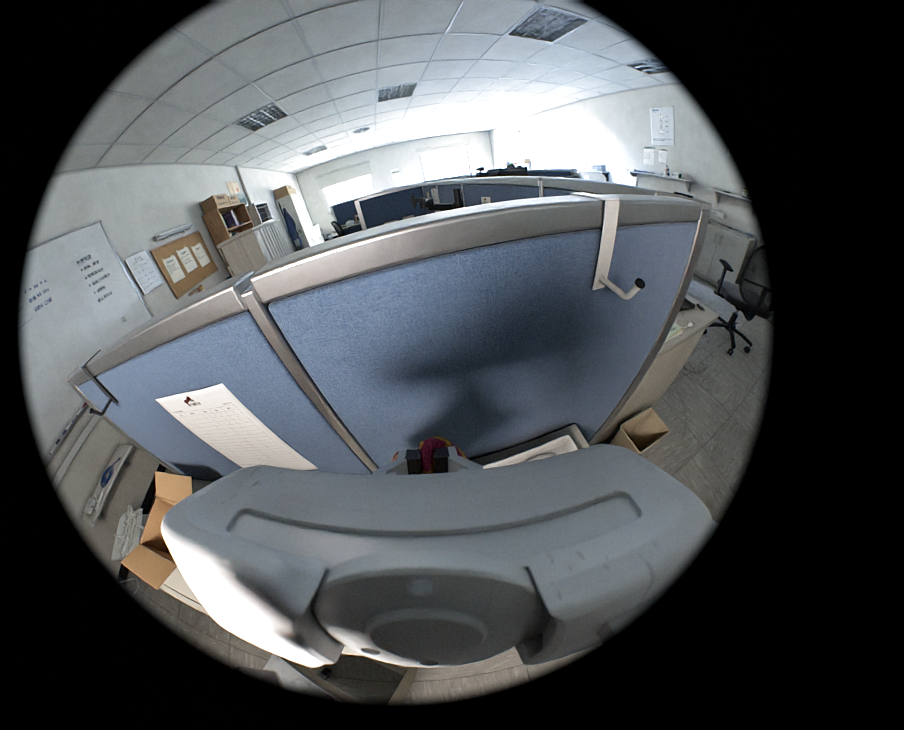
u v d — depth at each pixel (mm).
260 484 82
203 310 197
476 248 197
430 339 247
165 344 221
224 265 2765
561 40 854
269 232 1672
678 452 591
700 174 1079
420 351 256
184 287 1986
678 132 1078
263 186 4162
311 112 2253
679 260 206
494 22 806
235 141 2153
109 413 310
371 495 78
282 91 1476
